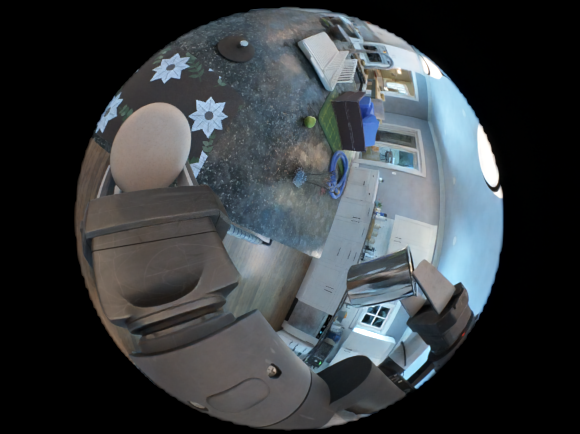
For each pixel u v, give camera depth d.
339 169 0.732
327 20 0.265
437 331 0.061
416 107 2.916
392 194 3.235
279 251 2.151
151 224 0.055
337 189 0.718
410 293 0.119
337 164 0.698
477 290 0.447
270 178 0.377
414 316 0.132
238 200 0.317
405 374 0.806
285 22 0.165
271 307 2.355
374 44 1.264
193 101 0.169
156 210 0.059
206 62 0.139
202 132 0.208
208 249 0.069
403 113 3.562
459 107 0.630
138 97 0.080
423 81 1.673
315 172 0.545
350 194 3.358
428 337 0.084
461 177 1.430
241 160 0.296
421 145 3.056
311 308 2.700
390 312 2.448
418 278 0.103
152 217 0.055
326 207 0.696
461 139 1.113
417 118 3.295
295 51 0.280
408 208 2.938
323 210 0.676
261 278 1.965
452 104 0.875
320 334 2.404
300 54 0.300
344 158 0.716
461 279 0.981
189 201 0.076
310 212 0.583
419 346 0.169
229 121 0.241
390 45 0.972
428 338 0.084
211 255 0.068
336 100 0.512
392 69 3.709
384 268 0.146
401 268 0.129
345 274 2.661
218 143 0.243
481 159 0.162
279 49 0.237
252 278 1.821
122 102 0.054
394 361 0.185
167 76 0.100
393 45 0.927
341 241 2.923
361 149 0.643
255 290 1.918
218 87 0.190
